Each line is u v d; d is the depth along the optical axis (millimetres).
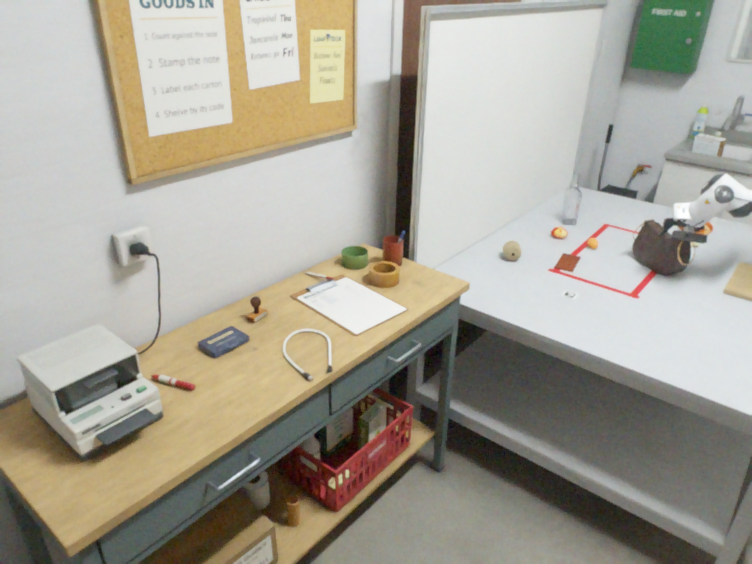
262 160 1734
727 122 3607
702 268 2387
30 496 1127
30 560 1555
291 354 1564
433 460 2328
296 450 1933
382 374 1728
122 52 1303
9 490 1382
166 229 1555
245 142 1645
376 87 2024
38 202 1282
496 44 2179
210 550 1607
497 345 2731
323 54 1764
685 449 2147
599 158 4066
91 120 1314
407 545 2032
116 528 1125
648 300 2139
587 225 2781
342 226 2122
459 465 2370
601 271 2344
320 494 1938
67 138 1287
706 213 2048
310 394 1451
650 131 3913
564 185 3233
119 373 1382
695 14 3392
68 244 1363
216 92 1520
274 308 1777
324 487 2011
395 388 2805
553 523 2127
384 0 1918
